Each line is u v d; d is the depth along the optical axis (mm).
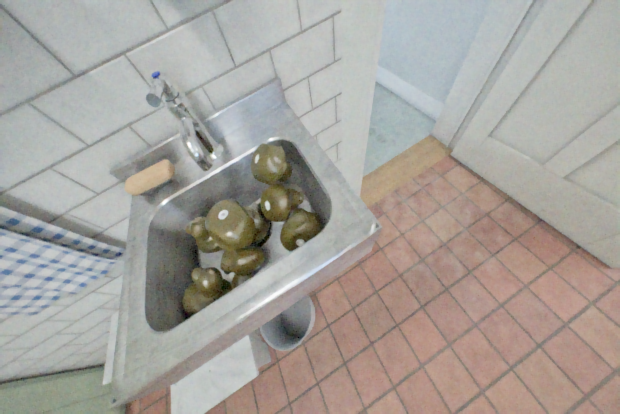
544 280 819
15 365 609
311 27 364
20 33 224
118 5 243
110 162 356
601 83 620
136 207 361
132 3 247
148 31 270
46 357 657
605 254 783
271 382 854
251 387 861
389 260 993
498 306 811
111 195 397
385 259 999
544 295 796
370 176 1268
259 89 382
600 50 596
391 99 1591
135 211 355
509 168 950
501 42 808
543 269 838
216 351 277
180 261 366
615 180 683
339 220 257
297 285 235
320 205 348
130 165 361
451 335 799
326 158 314
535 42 696
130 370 223
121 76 287
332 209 268
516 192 970
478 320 803
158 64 297
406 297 898
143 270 289
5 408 601
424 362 777
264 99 398
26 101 260
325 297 974
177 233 387
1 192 311
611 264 780
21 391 642
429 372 760
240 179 400
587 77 639
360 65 471
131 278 286
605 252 780
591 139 682
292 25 347
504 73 809
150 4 255
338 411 763
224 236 275
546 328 748
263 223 370
